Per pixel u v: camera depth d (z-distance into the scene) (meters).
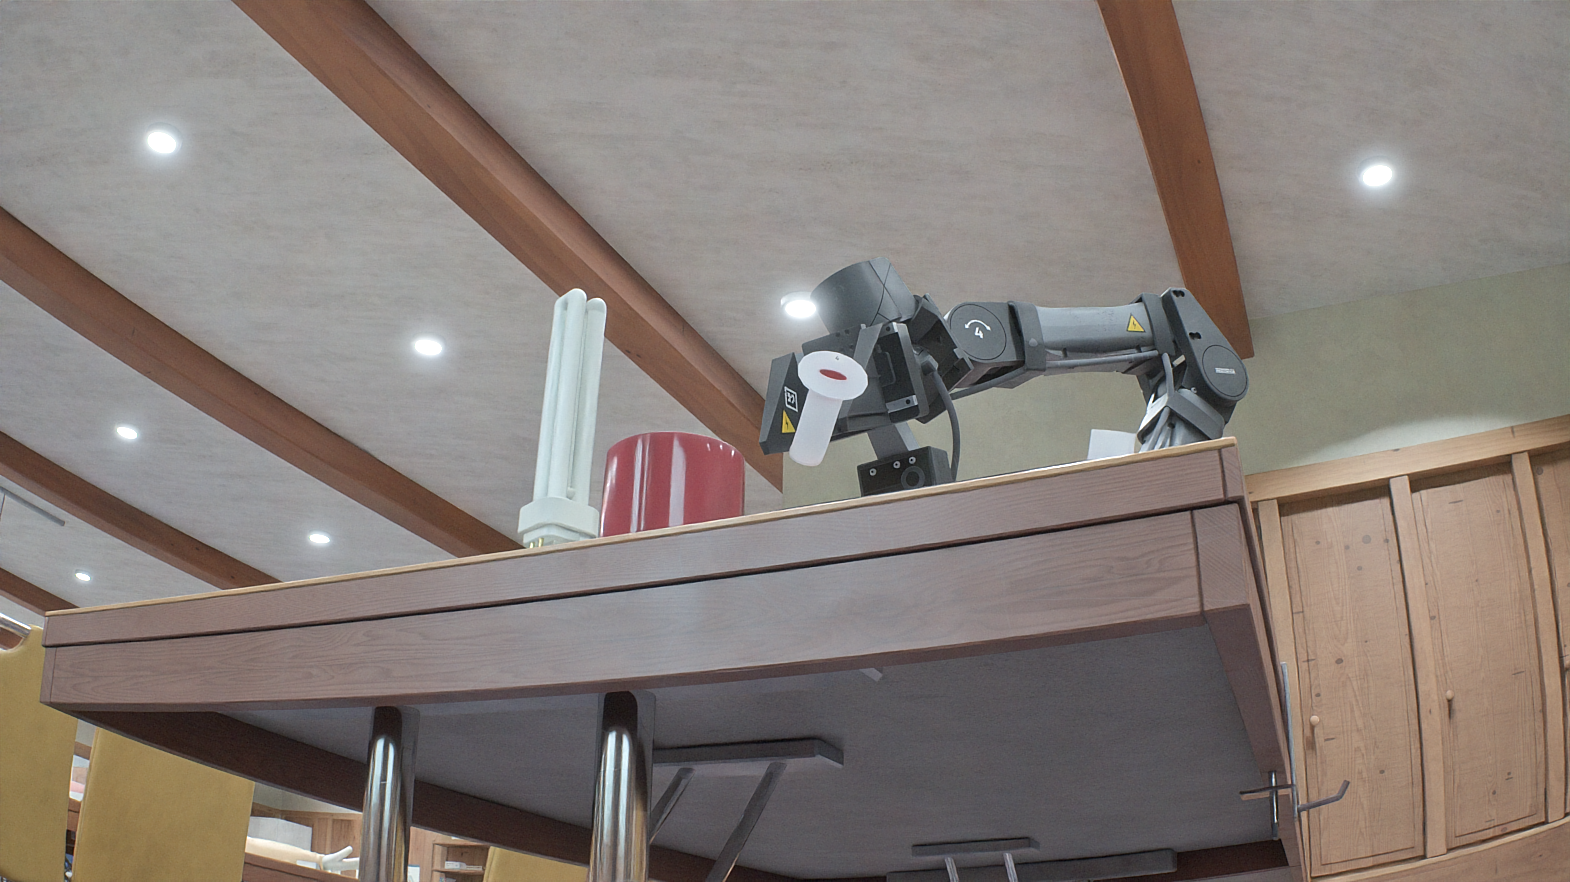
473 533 6.023
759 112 3.337
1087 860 1.541
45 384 4.823
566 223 3.683
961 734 0.813
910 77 3.191
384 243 3.914
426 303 4.253
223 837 2.080
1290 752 0.741
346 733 0.885
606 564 0.551
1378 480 3.798
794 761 0.829
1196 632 0.602
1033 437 4.415
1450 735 3.387
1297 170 3.447
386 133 3.162
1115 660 0.647
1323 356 4.054
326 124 3.353
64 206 3.633
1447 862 3.165
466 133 3.256
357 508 6.008
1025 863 1.577
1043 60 3.105
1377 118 3.188
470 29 3.025
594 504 5.876
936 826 1.228
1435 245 3.733
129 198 3.624
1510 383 3.690
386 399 4.924
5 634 8.958
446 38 3.052
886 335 0.921
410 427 5.157
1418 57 2.926
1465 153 3.273
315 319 4.350
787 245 3.920
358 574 0.614
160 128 3.276
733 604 0.519
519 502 5.876
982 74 3.168
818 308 1.029
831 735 0.817
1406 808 3.358
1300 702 4.014
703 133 3.422
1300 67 3.037
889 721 0.777
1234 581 0.434
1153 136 3.122
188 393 4.549
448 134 3.182
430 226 3.831
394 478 5.536
